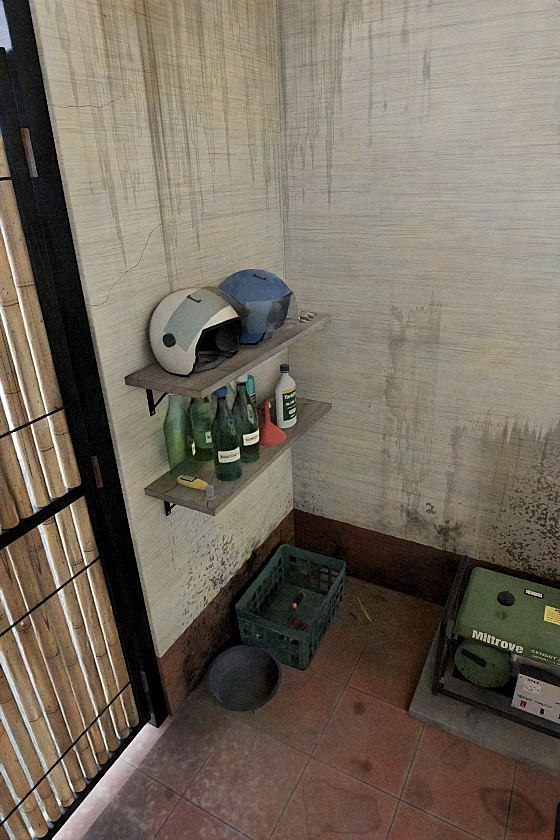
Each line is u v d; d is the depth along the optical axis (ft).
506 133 4.924
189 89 4.576
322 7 5.236
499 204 5.188
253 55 5.288
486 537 6.726
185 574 5.849
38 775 4.535
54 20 3.366
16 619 4.087
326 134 5.716
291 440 5.740
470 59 4.825
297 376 7.146
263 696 6.303
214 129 4.966
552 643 5.156
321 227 6.162
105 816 5.152
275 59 5.640
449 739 5.734
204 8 4.553
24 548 4.012
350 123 5.554
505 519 6.500
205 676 6.604
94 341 4.194
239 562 6.916
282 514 7.842
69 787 4.918
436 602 7.524
